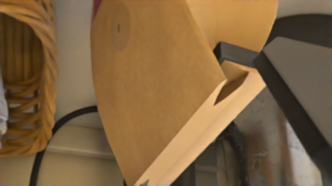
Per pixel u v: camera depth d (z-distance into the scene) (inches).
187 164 9.64
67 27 17.89
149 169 9.18
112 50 9.80
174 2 7.86
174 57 8.05
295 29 16.89
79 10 17.25
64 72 19.84
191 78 7.71
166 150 8.66
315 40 16.53
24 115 19.48
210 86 7.41
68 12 17.32
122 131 9.75
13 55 18.85
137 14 8.85
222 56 7.27
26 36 17.97
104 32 10.35
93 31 11.11
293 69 2.06
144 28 8.63
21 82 20.01
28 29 17.68
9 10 13.10
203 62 7.45
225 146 16.83
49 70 15.16
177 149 8.64
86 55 19.05
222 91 7.63
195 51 7.56
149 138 8.99
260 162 15.15
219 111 7.77
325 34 16.67
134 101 9.26
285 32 16.93
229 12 8.39
